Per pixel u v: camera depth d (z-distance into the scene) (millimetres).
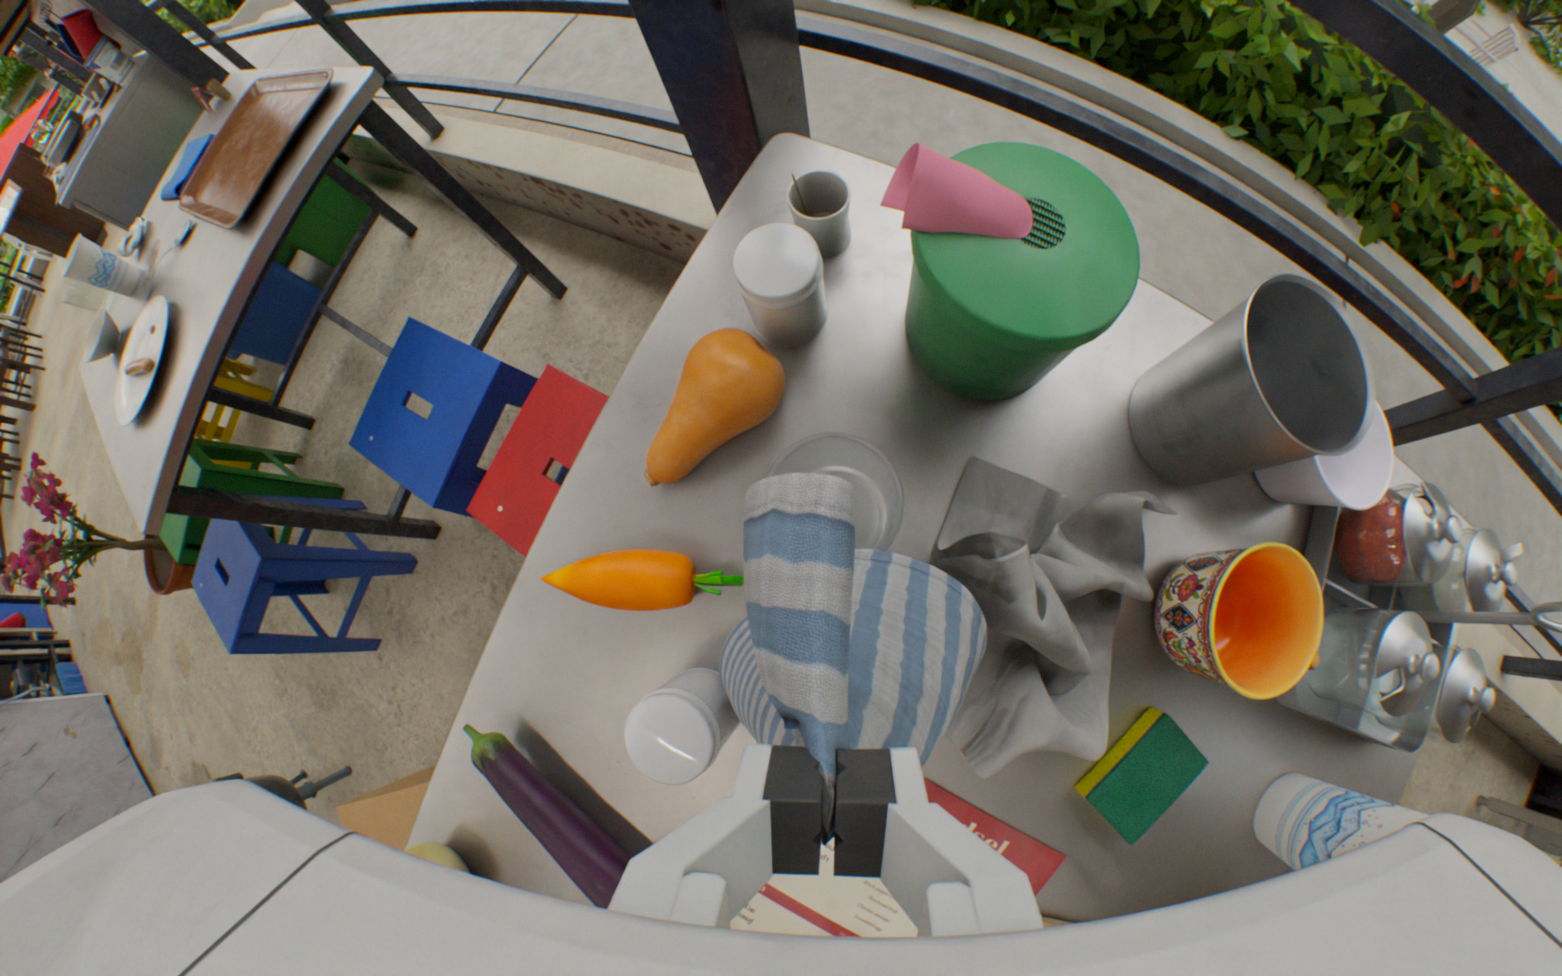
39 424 2182
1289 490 281
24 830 696
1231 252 1042
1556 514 697
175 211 636
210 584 842
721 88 409
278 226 557
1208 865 279
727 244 406
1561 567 669
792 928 323
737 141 479
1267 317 244
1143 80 1191
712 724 287
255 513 734
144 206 1056
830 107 1263
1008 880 55
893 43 465
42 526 1941
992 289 239
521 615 389
